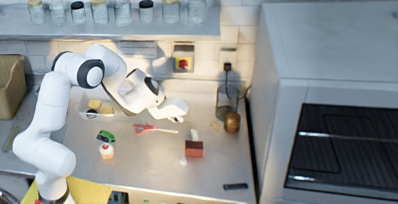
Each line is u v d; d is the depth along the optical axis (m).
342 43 1.378
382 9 1.499
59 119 1.369
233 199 1.545
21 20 2.013
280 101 1.301
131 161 1.785
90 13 1.945
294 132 1.355
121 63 1.488
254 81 1.833
